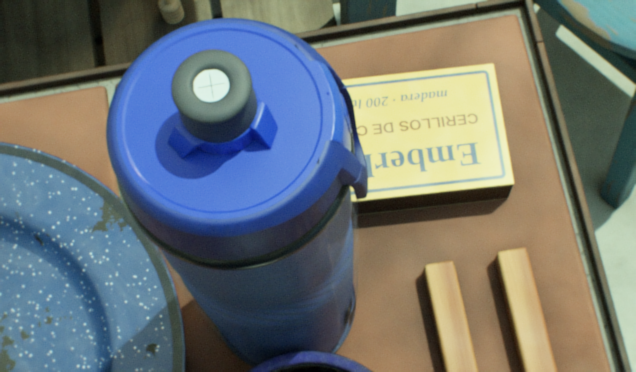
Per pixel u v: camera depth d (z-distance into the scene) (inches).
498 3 22.18
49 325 20.31
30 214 20.52
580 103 47.84
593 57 48.55
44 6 39.71
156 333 19.58
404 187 20.11
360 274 20.57
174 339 19.48
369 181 20.18
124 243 20.16
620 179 44.25
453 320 19.69
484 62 21.92
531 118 21.48
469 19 22.38
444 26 22.25
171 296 19.74
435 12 22.16
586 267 20.57
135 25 39.31
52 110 21.93
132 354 19.53
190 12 39.40
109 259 20.12
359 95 20.76
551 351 19.47
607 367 19.83
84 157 21.57
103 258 20.14
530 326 19.60
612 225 45.95
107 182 21.37
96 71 22.01
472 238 20.72
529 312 19.69
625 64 39.39
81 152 21.61
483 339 20.07
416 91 20.74
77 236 20.32
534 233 20.70
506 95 21.66
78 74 22.00
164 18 39.22
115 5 39.61
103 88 22.08
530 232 20.71
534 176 21.08
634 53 36.05
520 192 20.98
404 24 22.30
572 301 20.24
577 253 20.56
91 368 20.01
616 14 36.11
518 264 19.99
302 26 39.04
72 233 20.34
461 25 22.22
